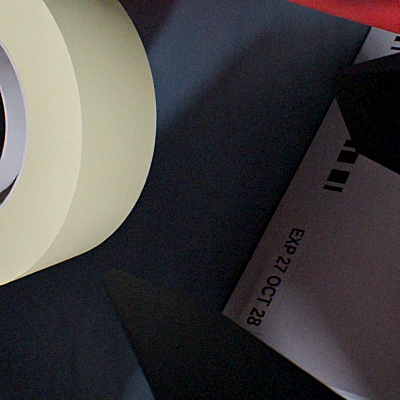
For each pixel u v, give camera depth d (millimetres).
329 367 252
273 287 281
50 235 111
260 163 294
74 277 200
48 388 196
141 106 119
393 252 281
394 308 263
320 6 239
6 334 180
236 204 280
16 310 182
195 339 51
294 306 273
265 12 281
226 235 276
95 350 213
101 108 111
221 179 267
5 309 179
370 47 377
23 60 111
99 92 111
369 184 309
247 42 271
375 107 78
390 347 252
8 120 114
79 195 110
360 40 380
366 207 300
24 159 112
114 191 118
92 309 209
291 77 310
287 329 267
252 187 290
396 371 245
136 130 118
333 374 249
